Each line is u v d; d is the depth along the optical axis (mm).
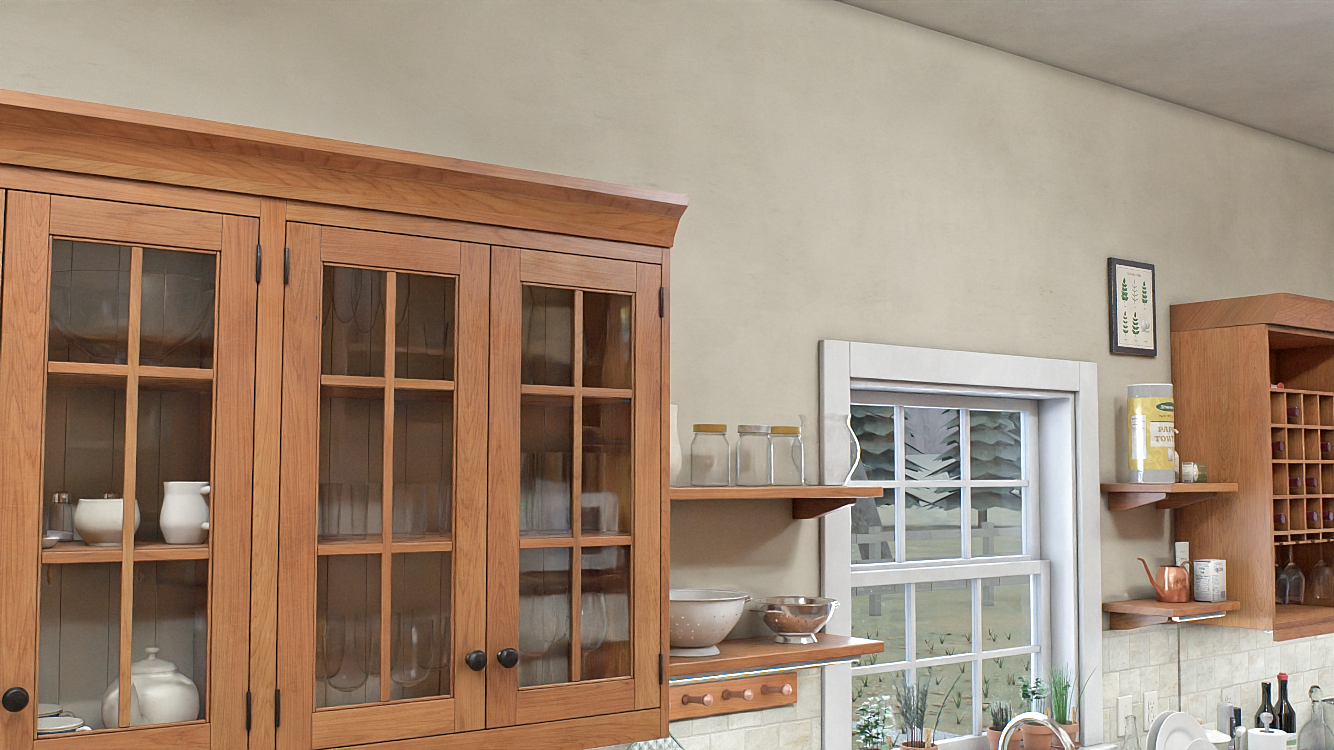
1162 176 4044
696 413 2905
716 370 2946
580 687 2293
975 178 3512
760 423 3014
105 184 1867
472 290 2212
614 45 2830
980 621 3547
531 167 2688
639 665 2370
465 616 2169
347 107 2455
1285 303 3744
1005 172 3589
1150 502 3668
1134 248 3931
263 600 1970
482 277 2224
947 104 3462
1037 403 3787
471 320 2207
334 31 2448
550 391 2294
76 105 1795
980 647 3541
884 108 3318
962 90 3502
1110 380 3821
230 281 1968
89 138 1830
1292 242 4501
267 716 1962
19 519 1774
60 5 2158
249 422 1973
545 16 2729
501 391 2234
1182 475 3768
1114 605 3700
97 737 1817
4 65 2101
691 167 2937
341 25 2457
